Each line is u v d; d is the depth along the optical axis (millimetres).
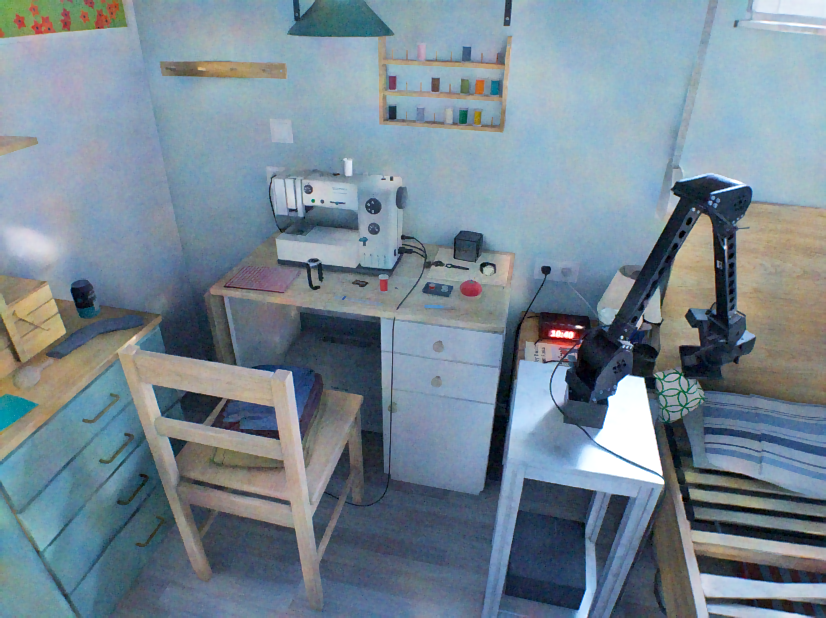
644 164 1631
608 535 1735
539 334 1818
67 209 1593
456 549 1688
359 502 1833
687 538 1317
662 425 1680
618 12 1444
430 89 1663
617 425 1140
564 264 1847
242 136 1883
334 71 1699
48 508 1161
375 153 1808
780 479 1491
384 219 1604
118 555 1416
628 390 1244
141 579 1567
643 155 1618
